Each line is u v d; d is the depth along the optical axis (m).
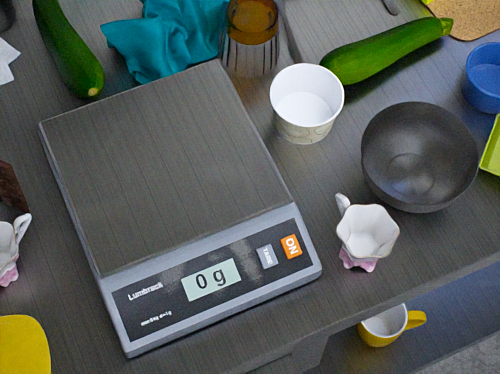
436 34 1.207
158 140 1.068
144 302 0.998
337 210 1.108
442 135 1.134
